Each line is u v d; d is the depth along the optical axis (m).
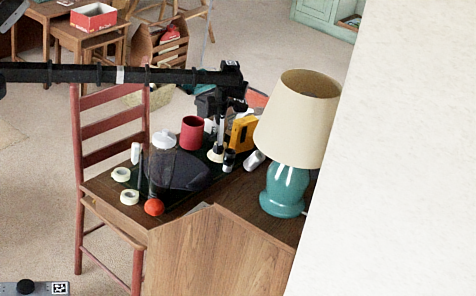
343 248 1.229
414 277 1.149
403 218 1.117
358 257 1.214
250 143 2.187
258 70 4.601
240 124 2.099
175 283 1.737
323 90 1.434
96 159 2.341
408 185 1.085
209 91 3.232
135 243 2.162
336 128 1.134
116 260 2.702
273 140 1.353
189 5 5.564
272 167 1.463
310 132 1.319
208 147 2.178
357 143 1.118
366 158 1.118
